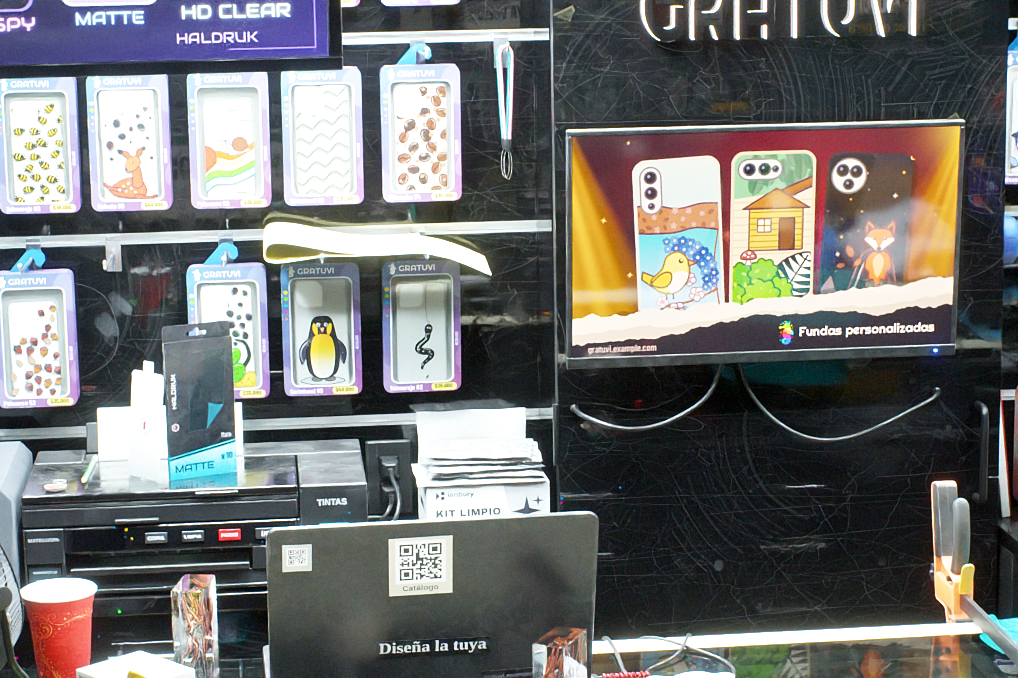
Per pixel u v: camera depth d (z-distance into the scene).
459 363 3.536
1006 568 3.478
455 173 3.482
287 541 2.266
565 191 3.333
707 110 3.333
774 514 3.454
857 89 3.350
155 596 3.228
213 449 3.287
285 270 3.477
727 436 3.424
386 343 3.514
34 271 3.447
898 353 3.355
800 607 3.485
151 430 3.264
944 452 3.464
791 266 3.304
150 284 3.507
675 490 3.431
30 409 3.522
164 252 3.500
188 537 3.220
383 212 3.523
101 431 3.448
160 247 3.498
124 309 3.510
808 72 3.338
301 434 3.573
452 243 3.508
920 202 3.299
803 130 3.253
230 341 3.275
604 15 3.293
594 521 2.304
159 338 3.523
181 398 3.252
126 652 3.251
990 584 3.509
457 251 3.457
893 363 3.430
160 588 3.232
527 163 3.533
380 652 2.340
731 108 3.336
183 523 3.221
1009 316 3.655
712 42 3.316
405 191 3.481
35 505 3.196
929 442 3.458
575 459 3.407
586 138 3.224
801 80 3.339
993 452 3.472
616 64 3.308
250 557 3.295
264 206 3.451
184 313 3.520
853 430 3.443
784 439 3.434
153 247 3.497
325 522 3.239
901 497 3.470
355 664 2.344
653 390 3.400
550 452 3.485
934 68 3.356
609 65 3.307
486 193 3.534
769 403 3.422
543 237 3.475
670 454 3.420
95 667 2.425
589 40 3.298
